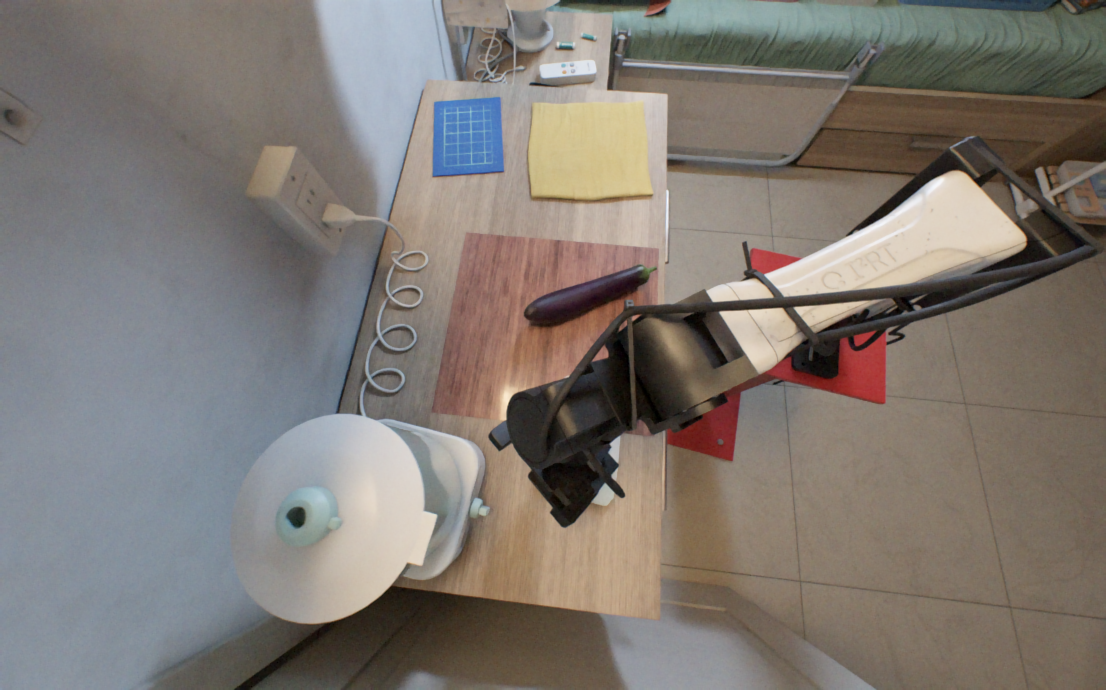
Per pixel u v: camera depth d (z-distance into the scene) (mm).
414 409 584
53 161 249
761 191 1576
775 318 249
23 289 241
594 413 260
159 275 321
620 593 506
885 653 1098
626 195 686
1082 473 1232
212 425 384
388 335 620
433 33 824
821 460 1258
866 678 1082
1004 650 1095
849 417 1298
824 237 1507
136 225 300
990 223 238
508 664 582
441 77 892
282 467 323
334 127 527
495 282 645
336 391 592
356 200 596
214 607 407
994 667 1084
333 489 312
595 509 537
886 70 1243
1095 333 1370
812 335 237
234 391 406
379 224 674
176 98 321
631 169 703
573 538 526
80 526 283
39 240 246
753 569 1168
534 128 735
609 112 743
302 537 284
